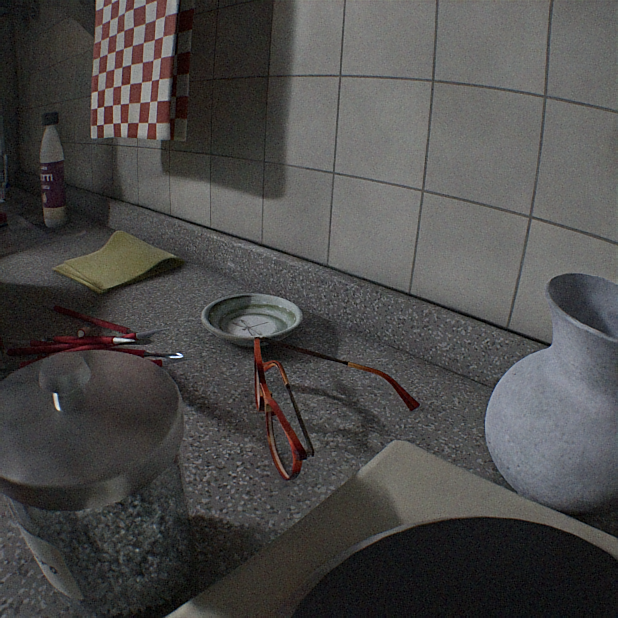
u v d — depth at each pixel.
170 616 0.133
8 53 1.055
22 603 0.172
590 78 0.268
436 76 0.352
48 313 0.460
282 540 0.172
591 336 0.188
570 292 0.246
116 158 0.740
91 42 0.721
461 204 0.376
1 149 0.956
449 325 0.394
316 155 0.461
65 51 0.811
